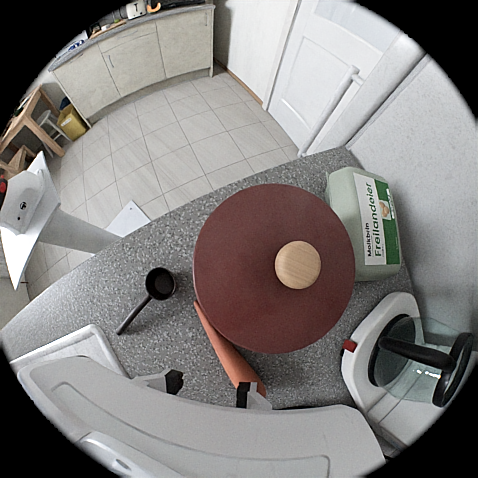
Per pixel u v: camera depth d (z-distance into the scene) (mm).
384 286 244
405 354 109
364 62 438
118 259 209
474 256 114
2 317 417
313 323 92
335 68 604
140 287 207
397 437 77
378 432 129
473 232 111
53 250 973
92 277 199
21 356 127
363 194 186
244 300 90
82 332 177
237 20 785
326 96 799
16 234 237
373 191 190
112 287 201
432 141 132
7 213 179
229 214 99
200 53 1093
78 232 519
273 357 208
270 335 89
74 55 411
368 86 175
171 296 189
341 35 401
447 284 177
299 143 1297
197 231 228
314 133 403
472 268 120
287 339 89
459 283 149
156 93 1351
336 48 492
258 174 252
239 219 98
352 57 467
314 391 201
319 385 204
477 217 99
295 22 511
